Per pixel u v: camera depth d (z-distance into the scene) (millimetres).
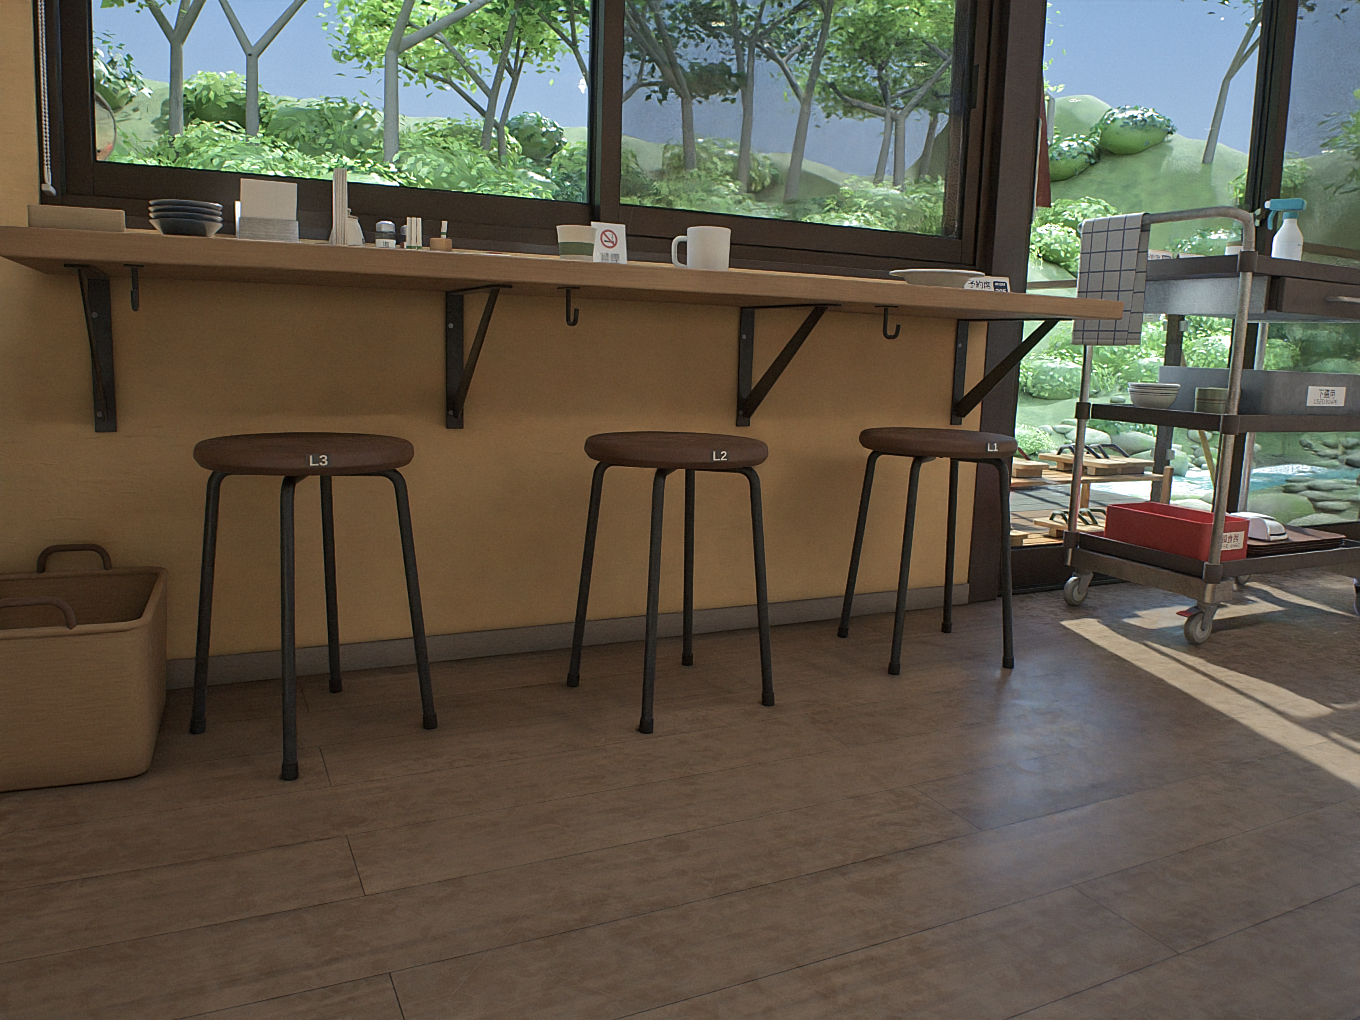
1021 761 1521
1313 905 1123
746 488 2159
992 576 2513
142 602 1629
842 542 2294
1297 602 2597
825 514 2261
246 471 1340
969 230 2351
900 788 1415
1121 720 1705
